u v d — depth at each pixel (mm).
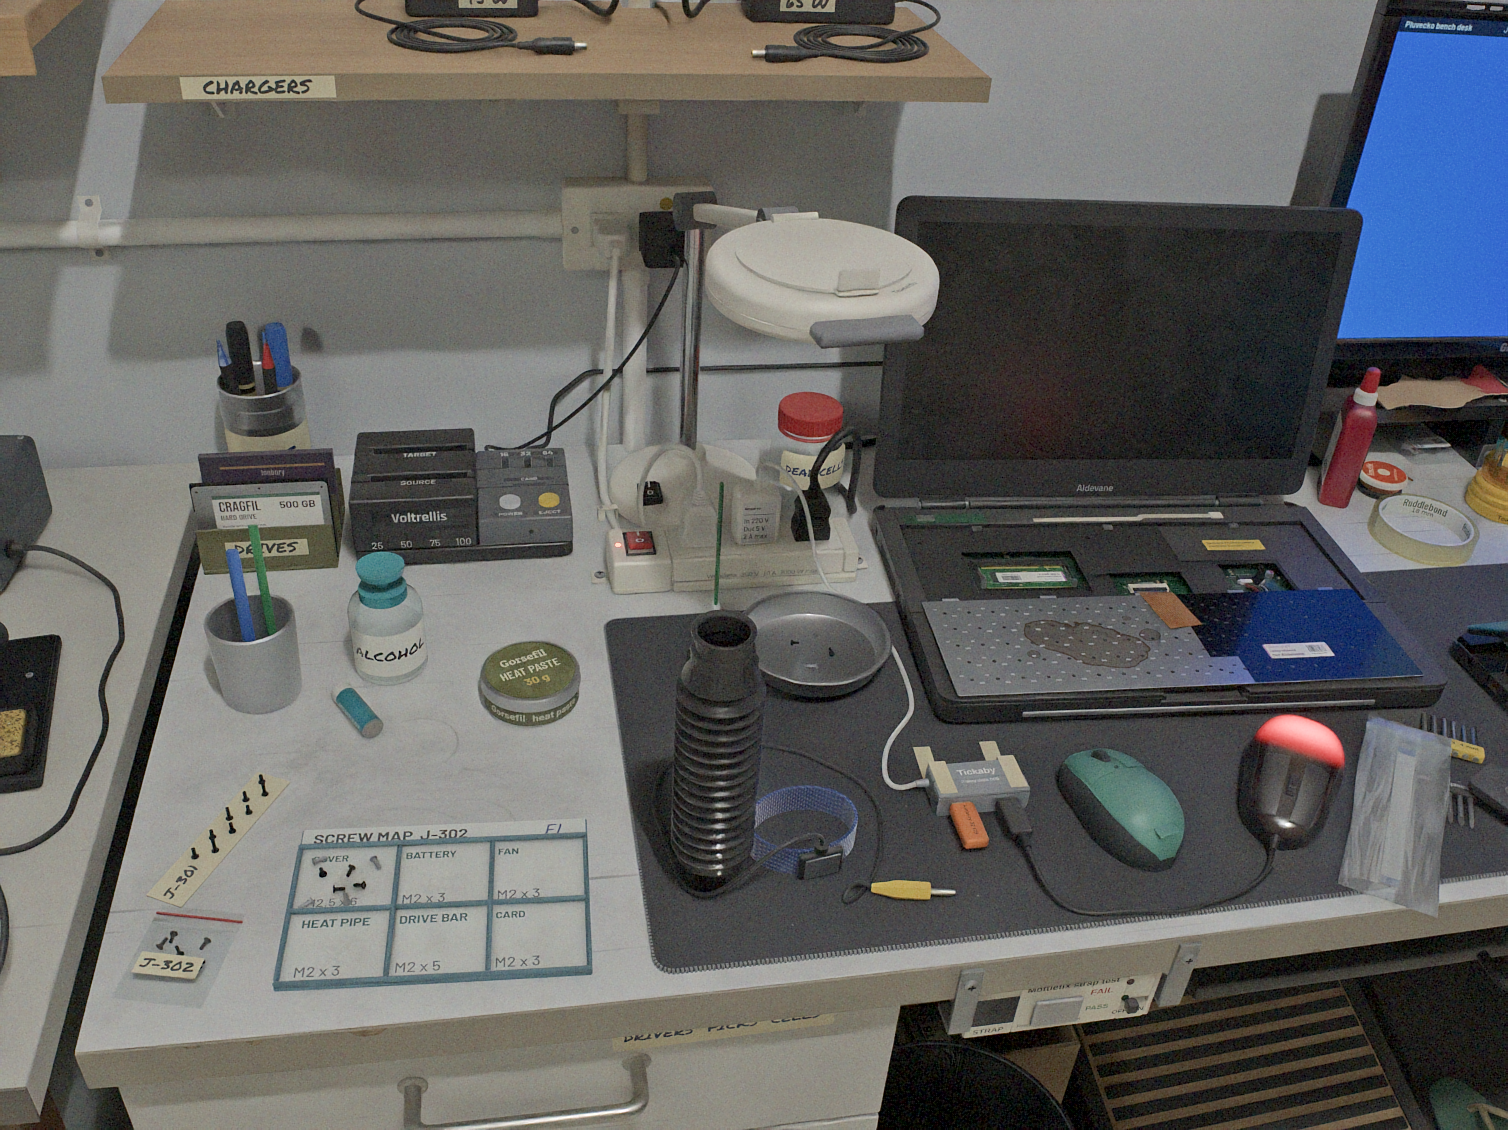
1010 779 847
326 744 869
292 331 1100
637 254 1086
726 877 791
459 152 1042
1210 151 1151
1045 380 1076
